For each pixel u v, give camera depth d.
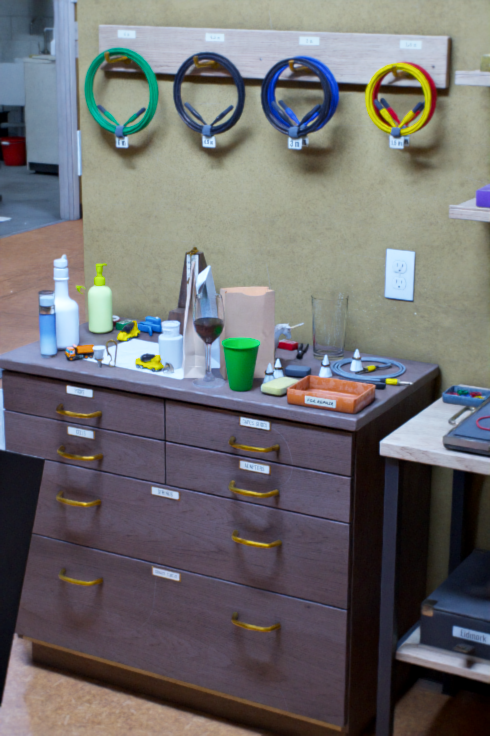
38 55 11.958
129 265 3.659
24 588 3.483
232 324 3.128
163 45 3.420
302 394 2.968
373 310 3.346
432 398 3.306
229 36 3.327
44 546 3.416
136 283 3.662
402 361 3.309
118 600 3.342
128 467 3.229
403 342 3.328
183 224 3.547
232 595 3.173
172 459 3.162
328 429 2.945
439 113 3.146
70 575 3.398
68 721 3.321
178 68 3.416
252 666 3.195
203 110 3.439
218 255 3.519
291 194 3.377
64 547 3.385
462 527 3.318
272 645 3.153
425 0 3.098
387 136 3.220
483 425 2.883
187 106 3.388
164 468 3.180
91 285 3.735
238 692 3.233
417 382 3.176
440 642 3.016
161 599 3.277
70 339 3.378
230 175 3.446
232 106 3.332
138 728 3.292
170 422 3.140
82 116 3.617
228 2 3.334
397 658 3.035
